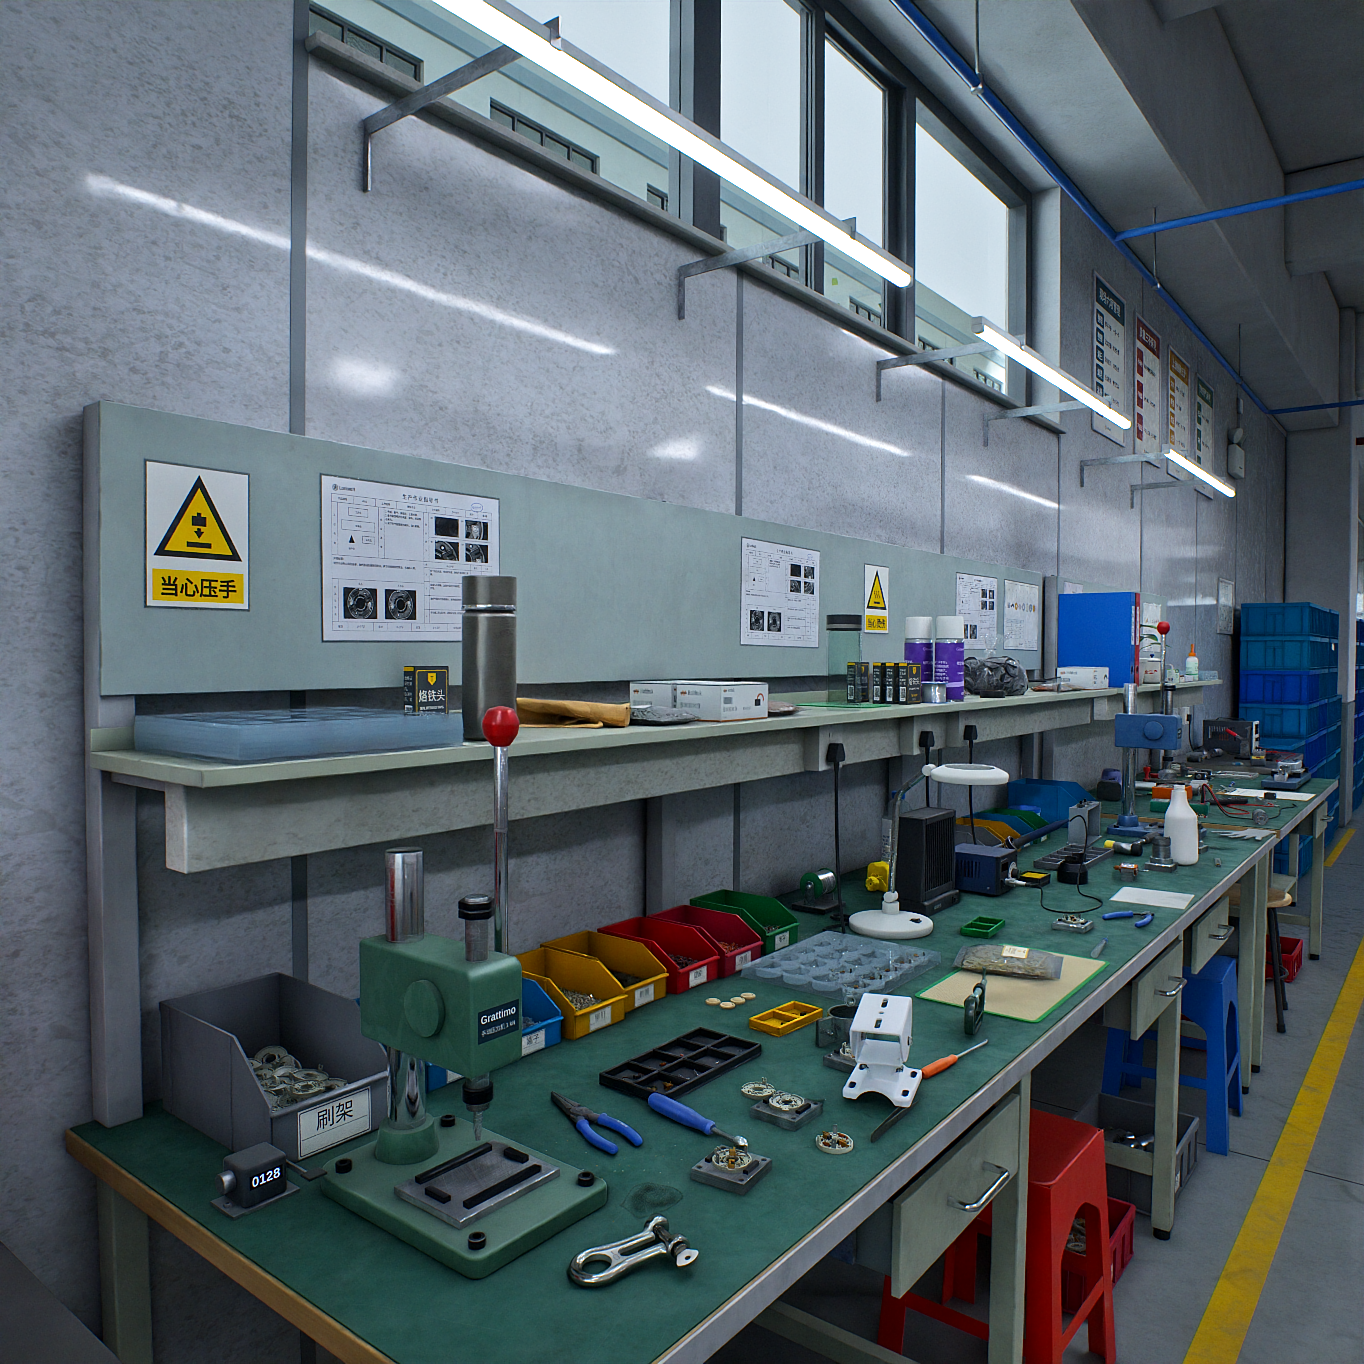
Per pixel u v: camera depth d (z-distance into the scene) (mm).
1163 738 2973
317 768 1041
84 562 1123
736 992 1608
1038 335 3727
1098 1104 2758
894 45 2812
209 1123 1107
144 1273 1148
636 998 1530
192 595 1179
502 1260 876
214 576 1199
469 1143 1062
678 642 1892
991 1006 1537
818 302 2316
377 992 1017
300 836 1112
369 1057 1170
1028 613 3315
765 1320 1761
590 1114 1156
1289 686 6044
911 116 2944
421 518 1432
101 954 1116
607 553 1736
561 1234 930
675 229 1916
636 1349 773
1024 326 3697
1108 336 4136
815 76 2542
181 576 1168
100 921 1115
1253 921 3004
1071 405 2979
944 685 2290
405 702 1365
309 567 1298
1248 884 3011
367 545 1364
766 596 2115
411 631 1423
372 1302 826
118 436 1110
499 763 1028
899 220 2943
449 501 1470
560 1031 1394
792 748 1895
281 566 1268
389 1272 868
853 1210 990
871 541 2469
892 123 2924
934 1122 1159
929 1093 1237
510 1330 794
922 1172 1366
